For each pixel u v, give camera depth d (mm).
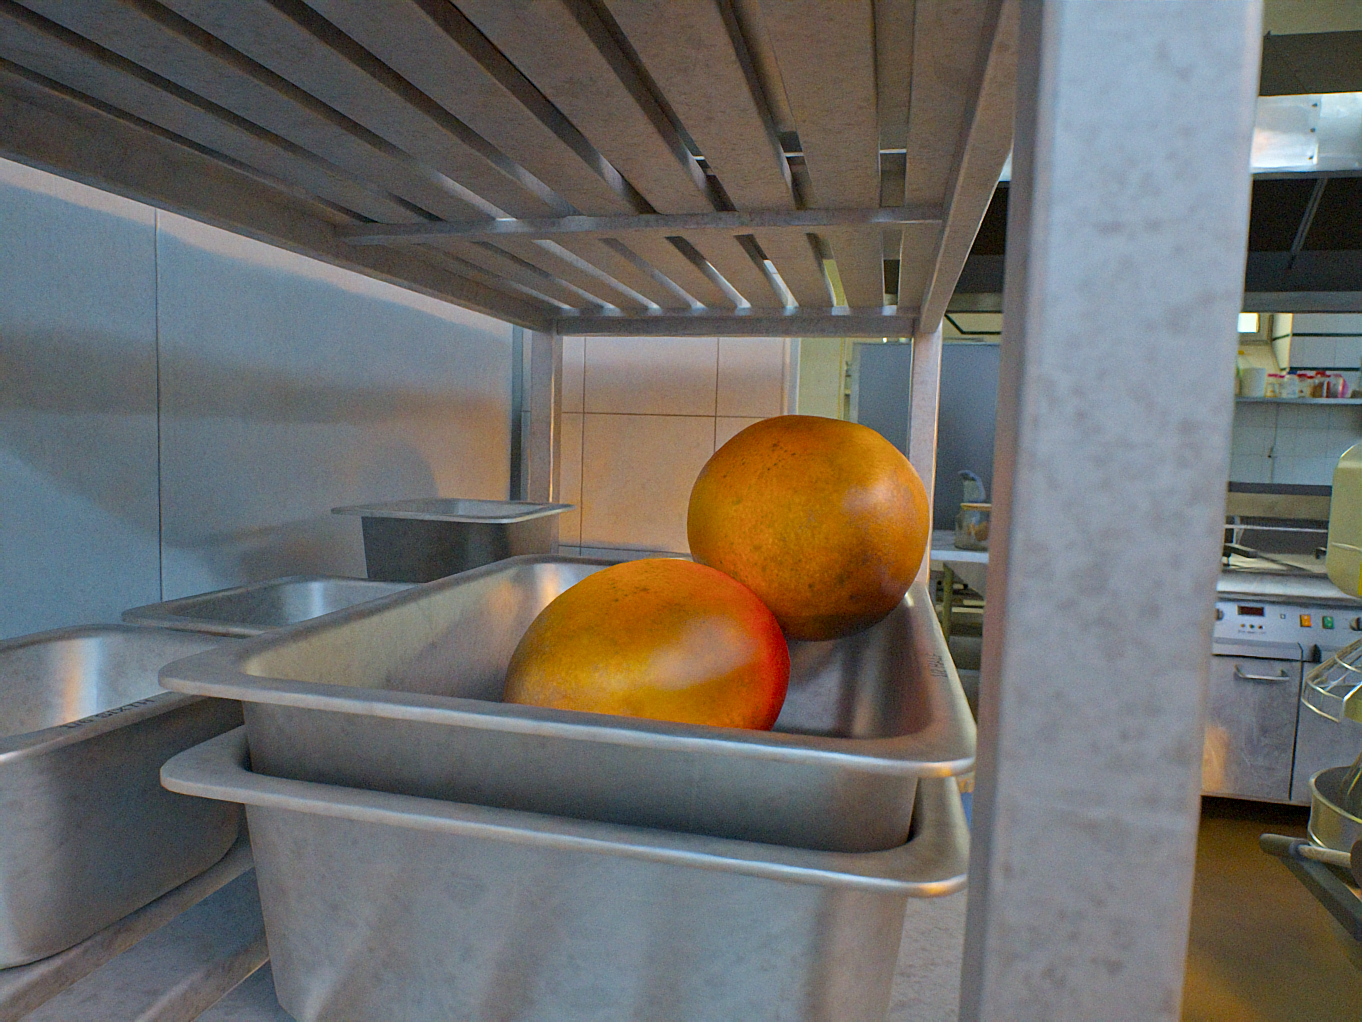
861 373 4157
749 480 436
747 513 431
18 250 542
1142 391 145
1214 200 140
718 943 255
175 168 550
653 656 367
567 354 1273
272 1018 310
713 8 335
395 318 959
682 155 529
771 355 1202
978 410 4042
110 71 410
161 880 379
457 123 494
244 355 738
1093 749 151
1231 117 139
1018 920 156
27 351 551
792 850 241
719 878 252
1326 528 3261
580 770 259
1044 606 151
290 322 792
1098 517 148
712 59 379
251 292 742
